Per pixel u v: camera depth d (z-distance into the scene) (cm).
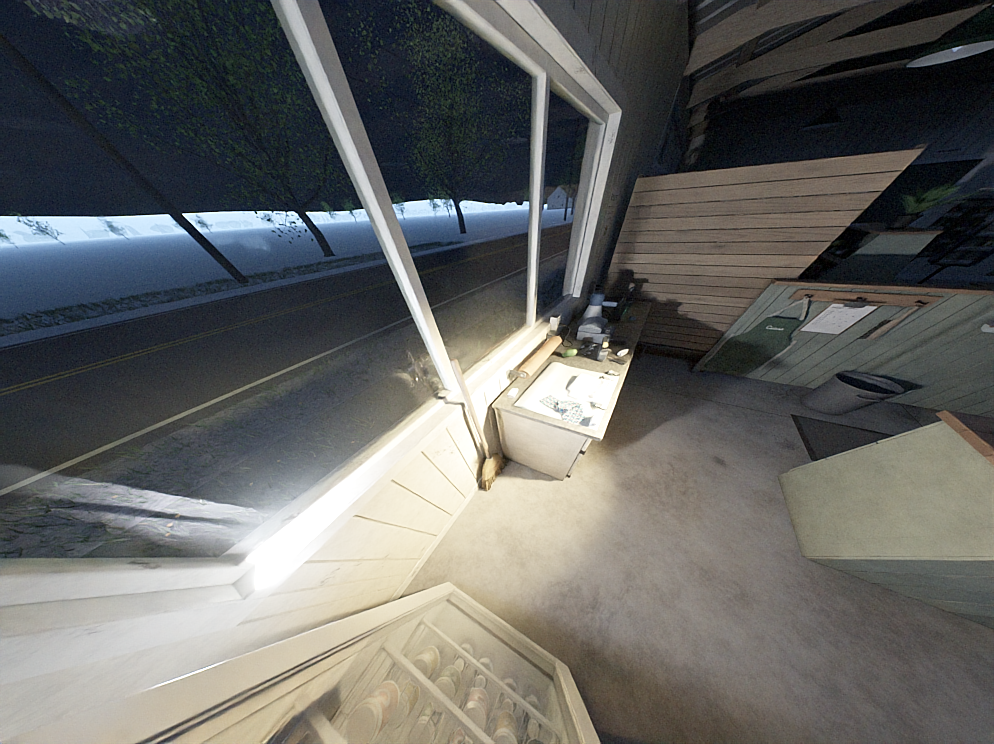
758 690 89.7
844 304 160.7
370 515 71.6
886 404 201.7
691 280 194.8
